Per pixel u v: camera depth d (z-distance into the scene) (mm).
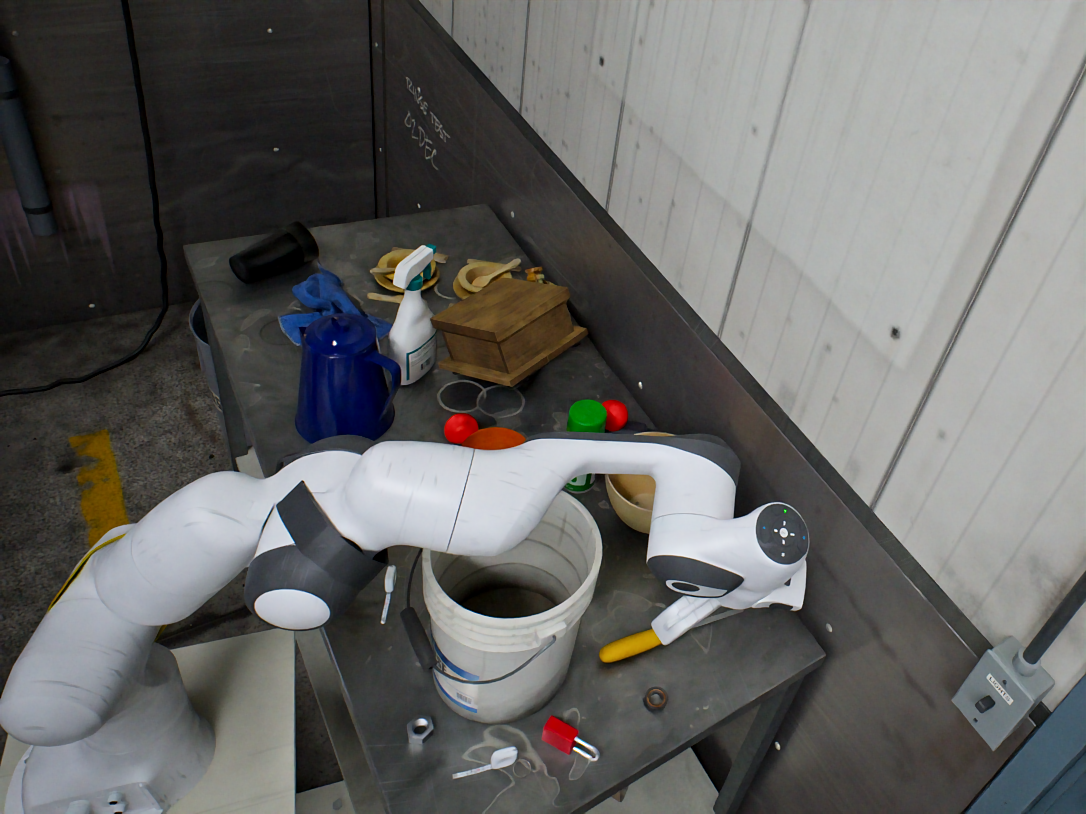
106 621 939
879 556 1261
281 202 2833
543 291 1638
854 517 1289
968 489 1094
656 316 1633
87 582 955
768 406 1401
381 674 1199
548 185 1890
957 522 1121
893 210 1095
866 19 1064
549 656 1123
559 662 1166
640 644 1302
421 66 2376
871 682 1340
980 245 999
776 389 1377
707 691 1298
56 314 2623
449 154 2346
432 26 2239
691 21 1350
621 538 1476
